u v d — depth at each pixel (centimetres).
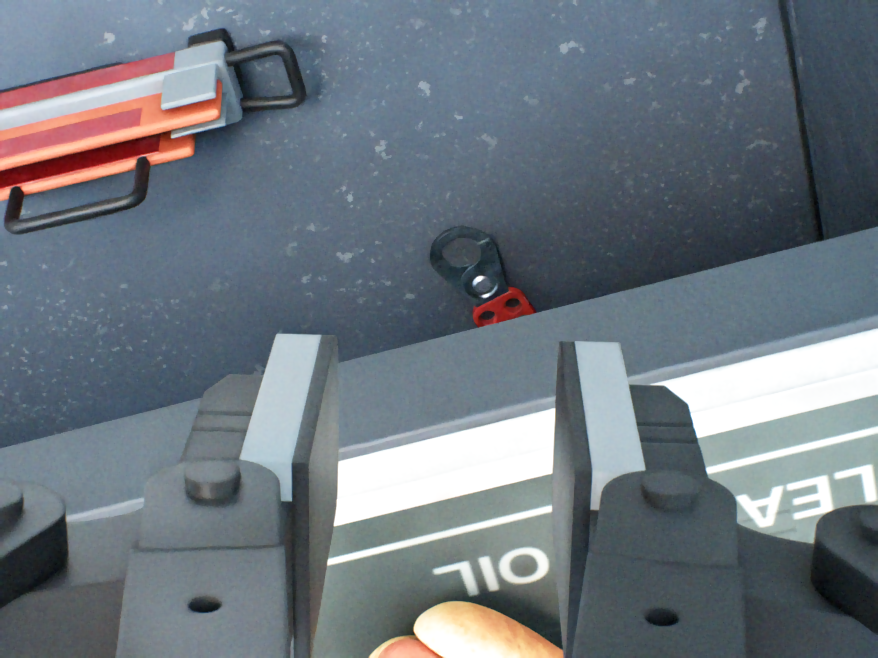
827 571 15.1
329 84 108.4
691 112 111.1
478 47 107.6
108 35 105.6
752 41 108.5
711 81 109.9
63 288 115.9
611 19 107.0
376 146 111.2
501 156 112.1
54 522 15.2
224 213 113.3
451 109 109.9
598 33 107.5
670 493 15.6
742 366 43.2
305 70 107.7
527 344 45.4
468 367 45.2
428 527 45.4
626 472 16.6
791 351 43.1
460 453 44.1
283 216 113.8
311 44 106.7
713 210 115.5
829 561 15.0
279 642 12.5
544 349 45.0
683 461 17.7
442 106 109.8
